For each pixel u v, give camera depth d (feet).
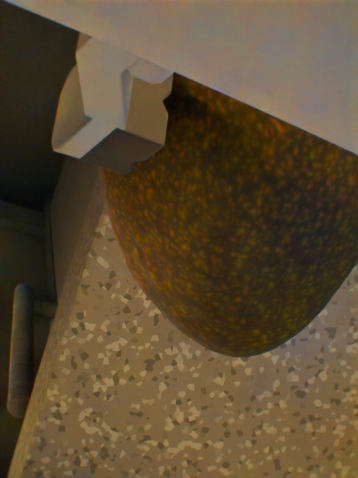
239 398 0.971
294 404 0.984
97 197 0.957
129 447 0.966
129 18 0.336
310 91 0.370
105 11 0.333
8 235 3.432
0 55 3.683
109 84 0.429
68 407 0.942
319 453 1.007
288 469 1.006
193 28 0.338
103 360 0.934
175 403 0.960
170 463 0.979
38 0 0.332
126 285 0.916
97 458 0.963
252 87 0.372
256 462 0.996
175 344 0.942
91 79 0.427
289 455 1.001
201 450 0.981
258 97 0.381
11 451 1.714
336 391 0.988
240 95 0.383
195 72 0.369
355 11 0.318
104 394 0.944
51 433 0.947
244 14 0.327
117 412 0.952
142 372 0.944
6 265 3.009
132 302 0.922
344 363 0.980
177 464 0.981
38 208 3.886
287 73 0.360
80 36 0.407
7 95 3.734
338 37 0.334
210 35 0.341
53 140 0.516
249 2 0.320
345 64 0.349
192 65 0.363
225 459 0.989
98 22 0.341
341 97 0.371
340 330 0.968
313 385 0.981
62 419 0.944
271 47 0.344
